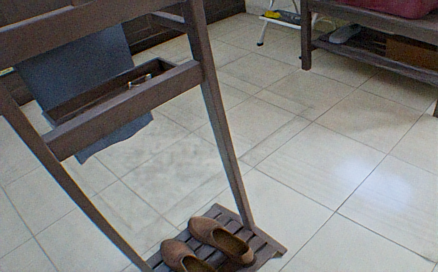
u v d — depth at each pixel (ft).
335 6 5.325
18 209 3.664
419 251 3.603
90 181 4.150
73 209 3.764
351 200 4.159
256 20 8.798
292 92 6.029
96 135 1.664
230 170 2.857
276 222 3.854
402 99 5.980
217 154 4.706
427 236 3.763
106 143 2.145
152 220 3.752
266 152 4.785
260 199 4.112
